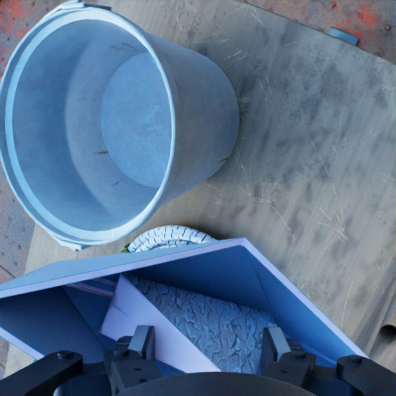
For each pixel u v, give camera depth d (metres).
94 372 0.187
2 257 2.187
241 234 0.657
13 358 0.909
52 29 0.532
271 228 0.637
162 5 0.659
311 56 0.581
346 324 0.610
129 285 0.254
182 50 0.562
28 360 0.889
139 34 0.468
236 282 0.278
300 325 0.286
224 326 0.252
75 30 0.545
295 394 0.101
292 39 0.588
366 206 0.579
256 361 0.234
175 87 0.470
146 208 0.510
